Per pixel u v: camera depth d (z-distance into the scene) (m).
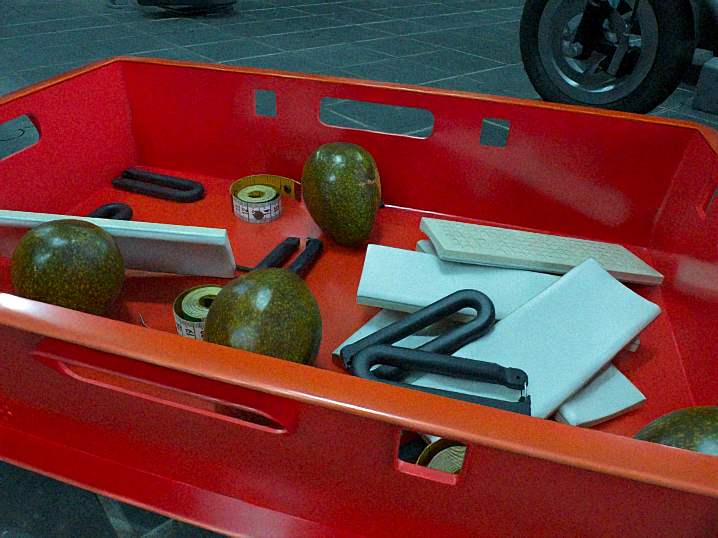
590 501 0.199
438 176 0.537
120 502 0.285
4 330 0.243
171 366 0.199
